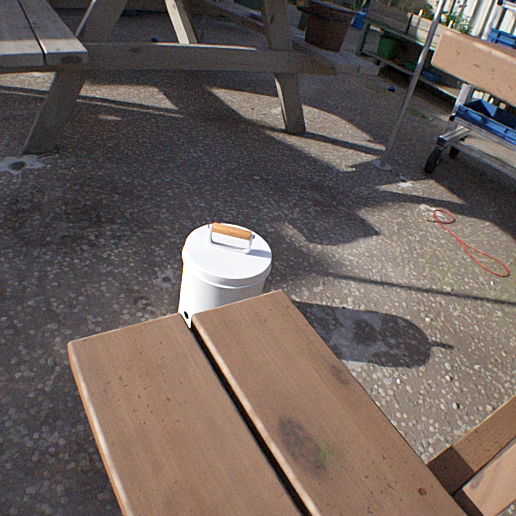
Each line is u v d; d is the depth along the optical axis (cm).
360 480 32.7
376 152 210.9
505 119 206.9
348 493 31.7
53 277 102.4
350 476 32.9
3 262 102.5
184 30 156.4
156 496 28.8
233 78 263.5
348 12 163.5
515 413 45.7
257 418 35.7
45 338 88.1
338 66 159.3
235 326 43.4
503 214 187.1
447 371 103.8
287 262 125.9
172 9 162.0
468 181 209.0
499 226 176.0
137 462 30.5
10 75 205.5
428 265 139.9
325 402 38.2
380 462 34.3
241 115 213.1
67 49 109.0
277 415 36.2
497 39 164.0
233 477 31.1
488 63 34.0
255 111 221.8
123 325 95.6
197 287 88.3
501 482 32.6
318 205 156.0
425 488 33.0
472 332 117.5
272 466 32.7
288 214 146.9
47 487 64.8
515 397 47.7
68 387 80.5
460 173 215.3
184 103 211.9
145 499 28.5
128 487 28.9
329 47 172.5
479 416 94.1
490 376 105.1
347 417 37.3
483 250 156.2
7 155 142.6
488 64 34.0
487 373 105.7
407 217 163.3
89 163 148.2
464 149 209.2
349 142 213.7
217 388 37.2
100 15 129.1
